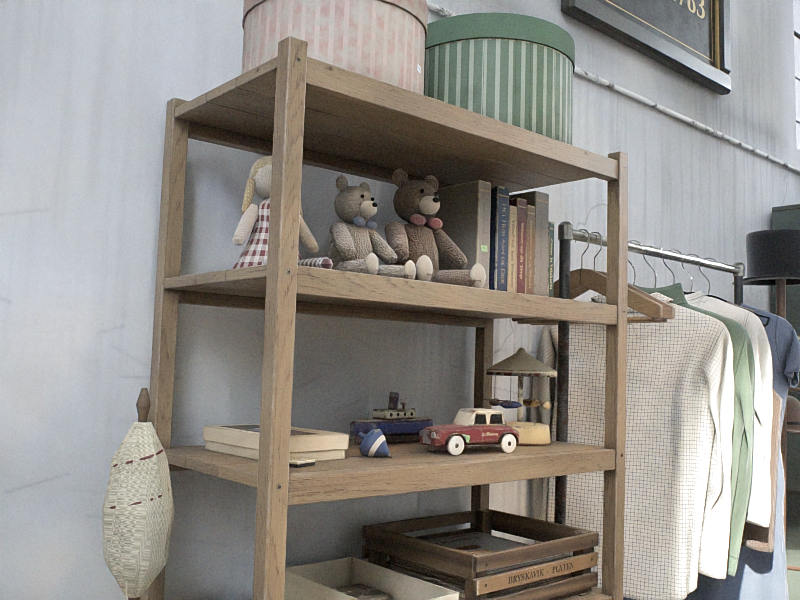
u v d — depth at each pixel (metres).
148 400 1.148
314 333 1.628
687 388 1.898
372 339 1.729
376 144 1.500
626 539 1.937
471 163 1.617
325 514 1.628
